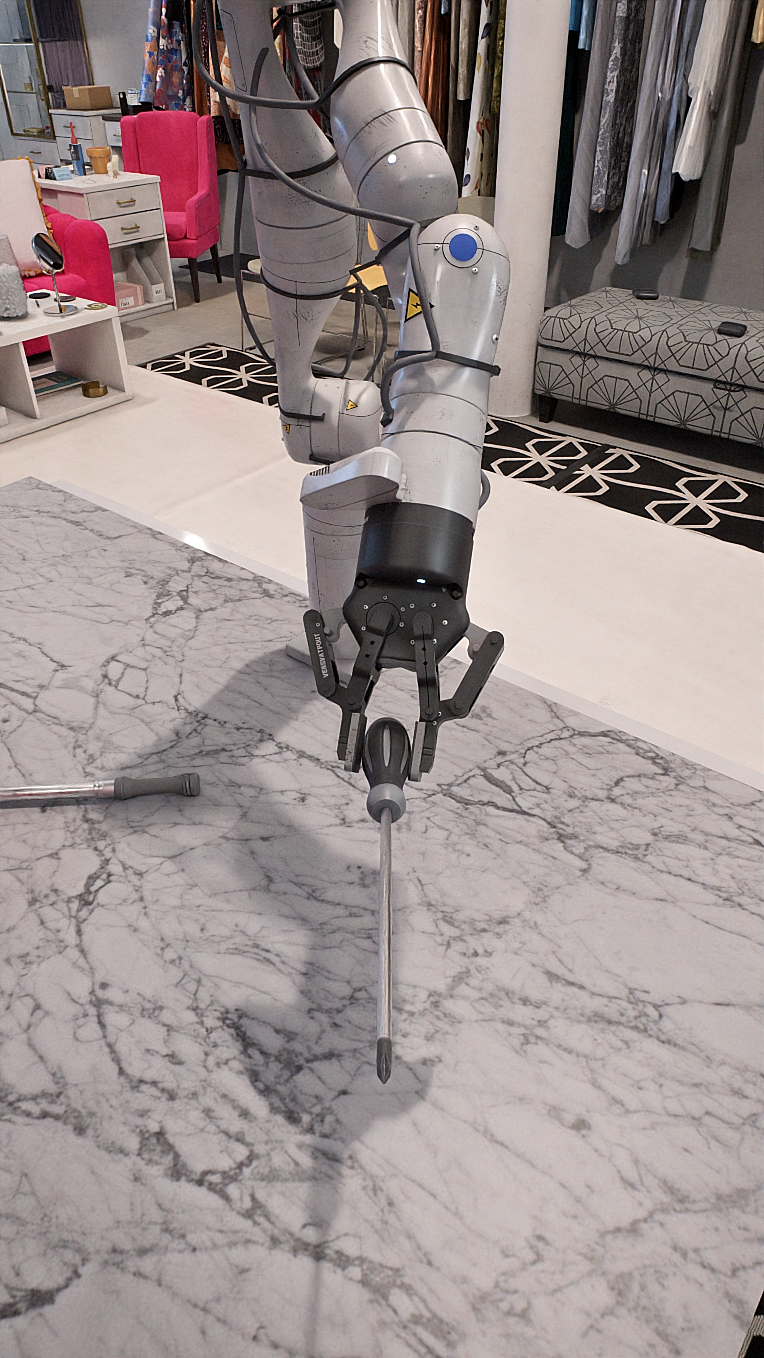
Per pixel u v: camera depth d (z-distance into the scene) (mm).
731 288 4843
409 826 893
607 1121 652
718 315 3558
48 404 4111
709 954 767
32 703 1064
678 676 2425
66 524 1447
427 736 563
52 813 914
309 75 5631
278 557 2995
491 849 867
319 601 1061
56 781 953
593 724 1019
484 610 2709
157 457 3704
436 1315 555
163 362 4747
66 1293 567
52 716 1044
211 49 691
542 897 819
